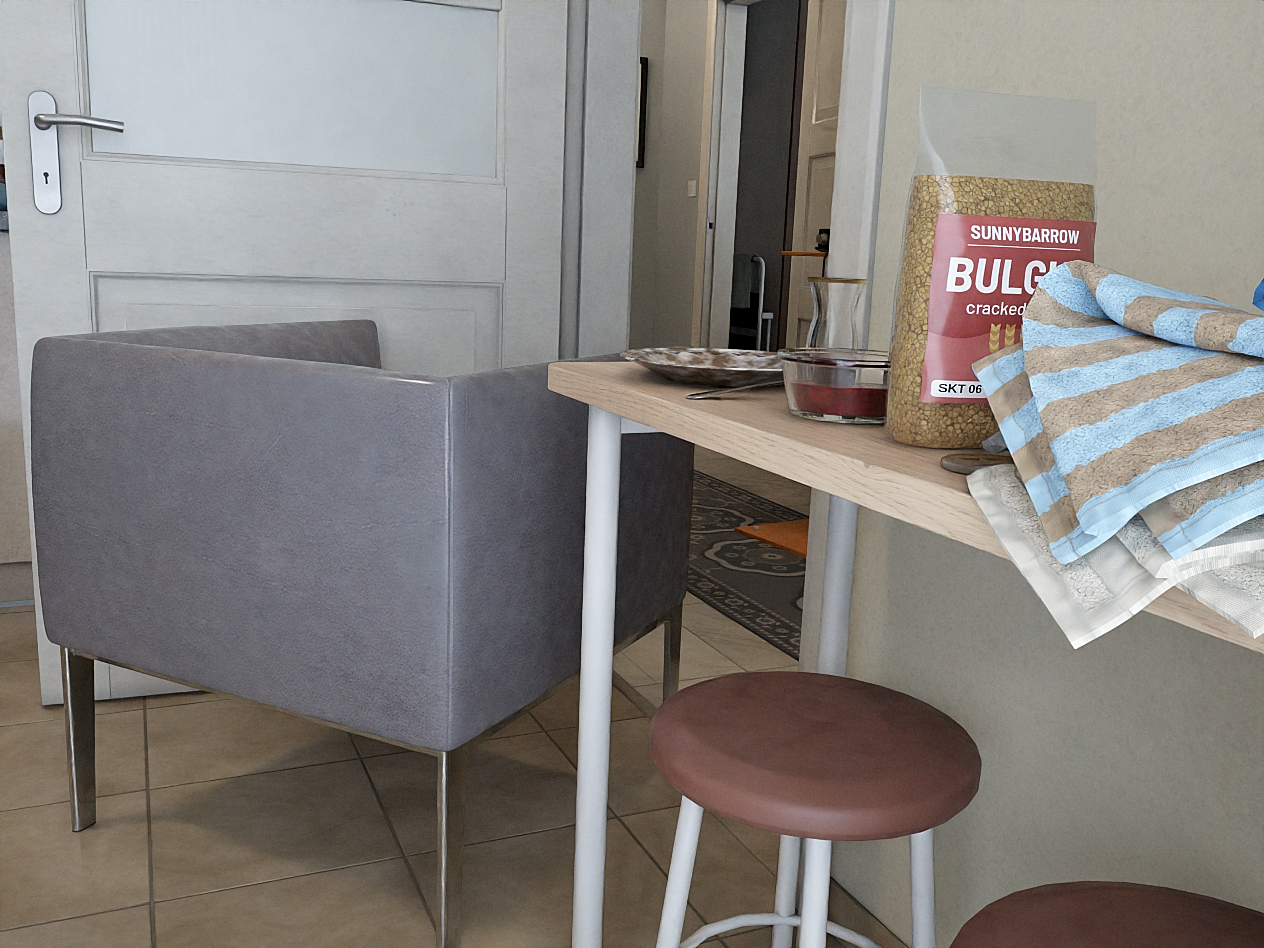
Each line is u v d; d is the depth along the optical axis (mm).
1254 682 883
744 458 771
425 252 2121
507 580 1320
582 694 1174
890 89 1267
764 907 1507
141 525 1420
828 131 4524
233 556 1354
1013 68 1091
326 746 1936
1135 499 439
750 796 893
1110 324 547
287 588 1321
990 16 1117
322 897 1490
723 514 3785
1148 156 952
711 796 912
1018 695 1124
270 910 1456
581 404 1438
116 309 1957
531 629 1385
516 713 1420
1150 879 984
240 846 1606
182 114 1941
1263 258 860
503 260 2178
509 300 2197
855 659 1380
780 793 890
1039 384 516
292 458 1289
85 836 1617
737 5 5538
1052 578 477
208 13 1925
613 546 1141
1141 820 990
